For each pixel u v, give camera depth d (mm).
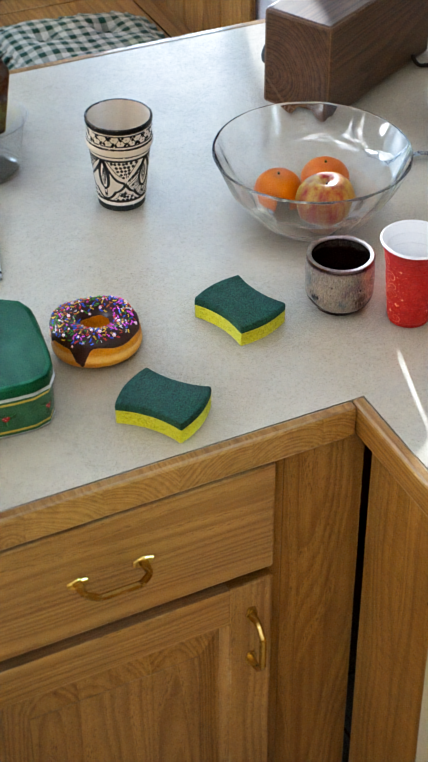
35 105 2254
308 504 1863
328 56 2174
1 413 1660
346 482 1874
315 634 2008
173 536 1749
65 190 2077
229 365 1795
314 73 2201
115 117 2035
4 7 3550
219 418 1721
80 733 1860
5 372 1665
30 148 2159
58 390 1748
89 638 1780
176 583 1794
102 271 1933
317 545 1912
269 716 2056
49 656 1759
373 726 2066
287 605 1948
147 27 3460
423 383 1783
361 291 1852
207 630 1867
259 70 2364
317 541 1908
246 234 2011
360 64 2253
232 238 2002
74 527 1673
